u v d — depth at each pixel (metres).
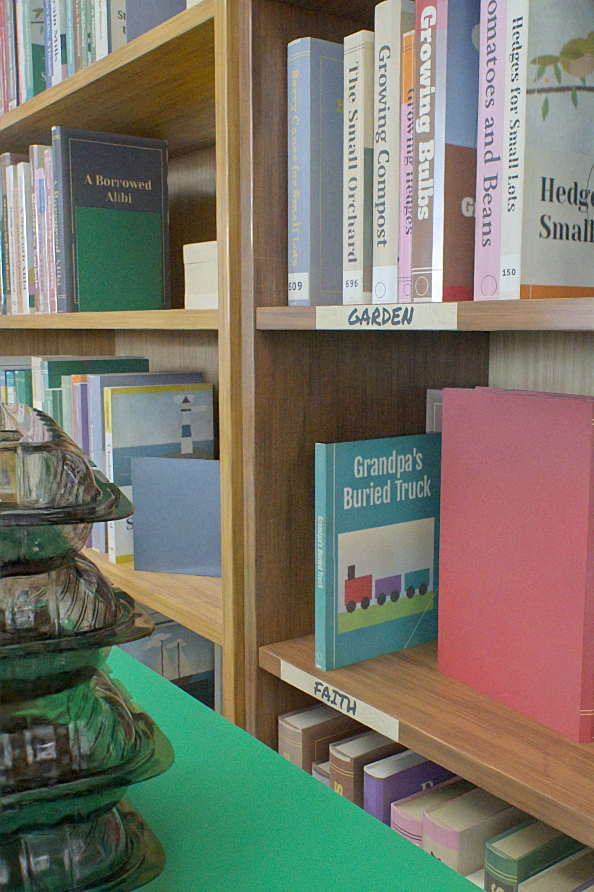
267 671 0.817
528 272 0.560
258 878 0.519
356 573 0.758
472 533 0.701
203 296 0.935
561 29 0.554
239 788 0.620
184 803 0.601
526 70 0.540
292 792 0.615
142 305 1.217
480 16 0.613
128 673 0.825
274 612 0.814
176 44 0.864
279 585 0.815
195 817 0.584
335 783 0.761
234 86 0.778
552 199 0.566
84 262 1.163
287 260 0.783
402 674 0.743
